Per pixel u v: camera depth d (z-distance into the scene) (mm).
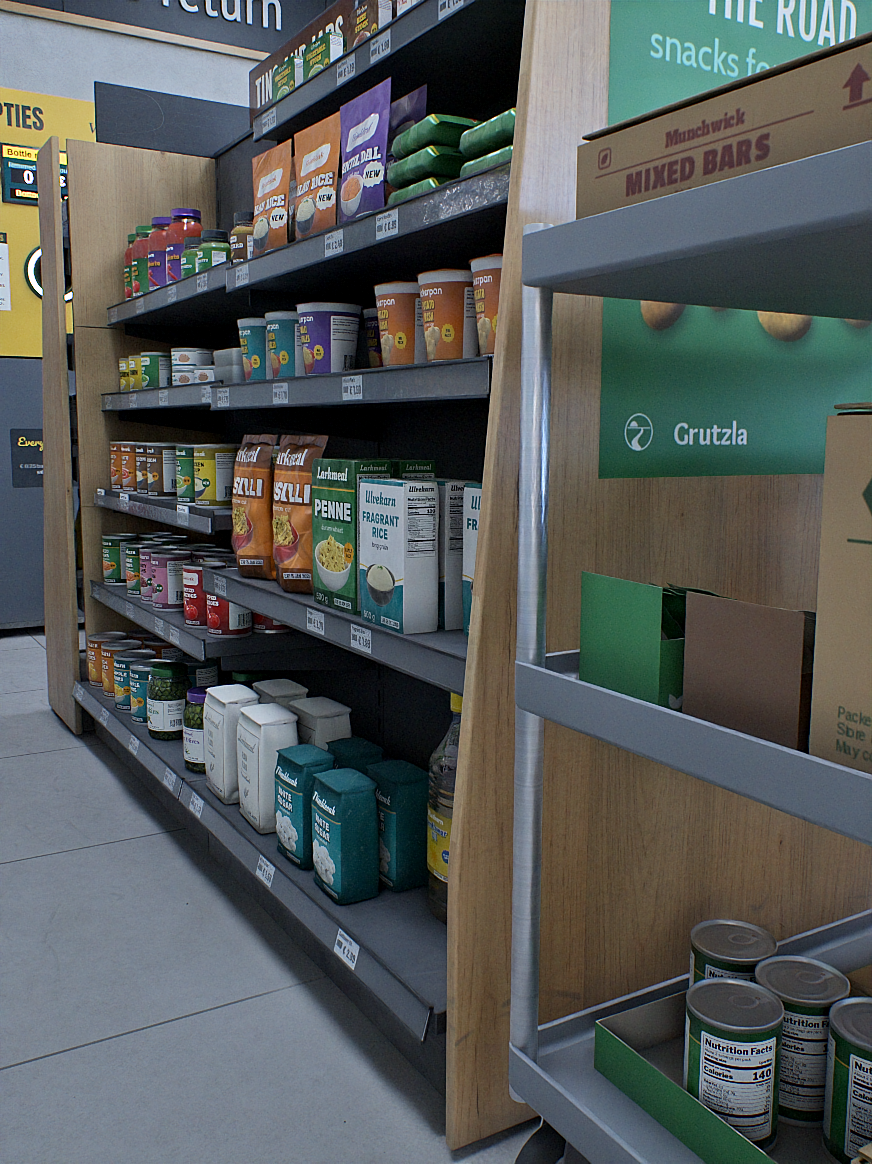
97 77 4251
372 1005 1245
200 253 1853
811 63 637
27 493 3572
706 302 928
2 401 3497
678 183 723
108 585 2340
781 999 847
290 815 1379
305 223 1456
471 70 1336
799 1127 853
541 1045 958
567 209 966
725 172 687
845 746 637
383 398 1171
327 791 1288
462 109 1498
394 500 1157
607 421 1018
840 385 1184
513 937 918
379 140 1278
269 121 1596
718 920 975
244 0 4501
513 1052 923
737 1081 805
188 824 1844
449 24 1186
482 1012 1025
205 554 2032
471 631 979
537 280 824
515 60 1300
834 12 1111
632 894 1111
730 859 1184
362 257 1355
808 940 1140
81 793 2071
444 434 1640
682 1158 818
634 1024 950
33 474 3574
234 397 1575
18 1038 1236
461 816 986
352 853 1266
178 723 1948
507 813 1012
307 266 1388
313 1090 1141
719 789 1161
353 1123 1087
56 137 2259
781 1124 857
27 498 3573
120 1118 1093
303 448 1421
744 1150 775
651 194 746
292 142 1670
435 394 1074
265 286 1631
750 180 635
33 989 1344
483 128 1050
